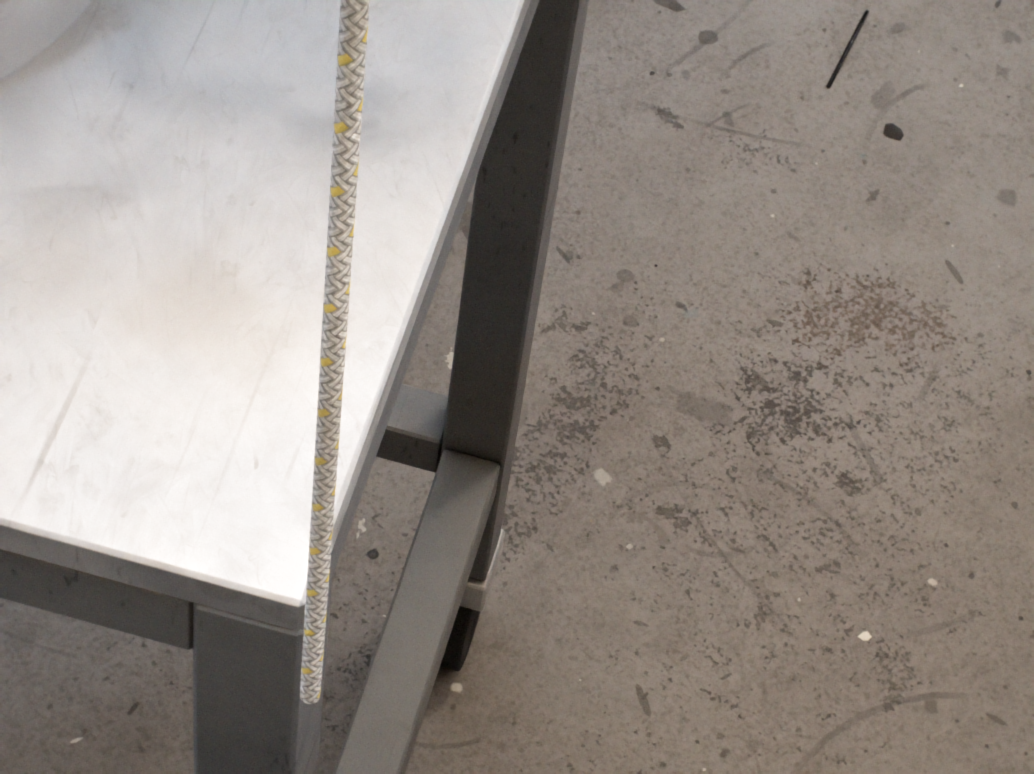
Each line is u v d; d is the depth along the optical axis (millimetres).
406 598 1307
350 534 1566
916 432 1644
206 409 792
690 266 1699
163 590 771
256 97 859
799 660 1548
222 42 871
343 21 387
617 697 1523
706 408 1640
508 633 1539
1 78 853
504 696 1516
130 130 847
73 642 1509
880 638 1561
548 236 1249
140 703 1492
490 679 1521
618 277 1689
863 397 1655
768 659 1546
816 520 1602
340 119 403
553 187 1204
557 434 1618
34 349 798
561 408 1629
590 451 1613
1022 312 1704
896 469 1628
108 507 770
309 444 788
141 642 1513
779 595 1571
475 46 880
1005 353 1685
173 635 794
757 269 1703
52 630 1512
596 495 1597
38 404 787
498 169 1180
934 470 1630
